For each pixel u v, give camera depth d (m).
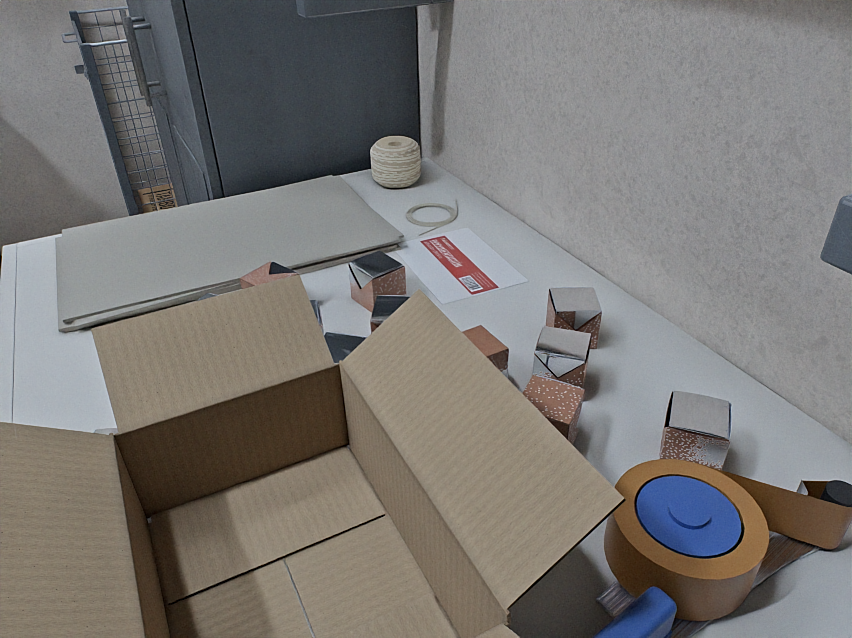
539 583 0.494
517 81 0.924
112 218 2.540
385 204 1.069
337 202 1.041
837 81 0.530
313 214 1.006
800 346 0.628
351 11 0.951
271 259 0.892
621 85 0.746
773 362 0.662
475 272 0.879
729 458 0.593
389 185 1.112
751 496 0.511
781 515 0.508
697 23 0.633
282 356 0.552
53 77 2.226
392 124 1.211
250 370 0.540
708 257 0.701
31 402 0.683
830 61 0.530
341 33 1.088
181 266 0.883
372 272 0.782
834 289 0.581
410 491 0.468
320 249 0.911
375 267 0.791
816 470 0.578
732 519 0.472
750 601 0.477
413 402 0.487
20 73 2.178
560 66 0.832
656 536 0.462
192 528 0.536
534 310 0.801
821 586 0.485
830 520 0.490
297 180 1.180
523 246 0.937
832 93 0.536
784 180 0.596
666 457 0.576
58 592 0.356
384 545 0.522
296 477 0.579
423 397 0.485
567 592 0.487
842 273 0.570
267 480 0.577
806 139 0.567
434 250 0.933
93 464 0.453
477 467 0.426
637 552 0.455
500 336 0.758
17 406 0.678
